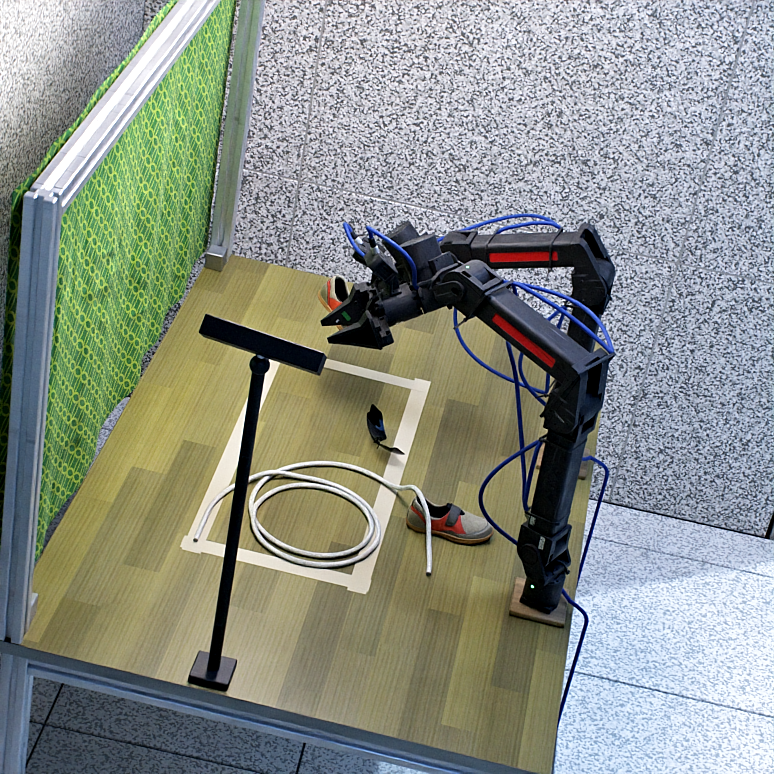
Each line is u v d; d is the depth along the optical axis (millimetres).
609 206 4179
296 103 4155
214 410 3299
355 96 4126
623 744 3882
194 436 3222
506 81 4055
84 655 2715
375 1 4002
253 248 4368
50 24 3324
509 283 2815
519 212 4219
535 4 3954
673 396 4418
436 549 3068
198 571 2918
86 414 2981
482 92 4077
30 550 2645
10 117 3194
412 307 2861
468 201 4223
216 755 3657
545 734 2738
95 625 2773
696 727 3966
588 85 4033
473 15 3986
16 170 3309
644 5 3921
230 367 3425
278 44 4086
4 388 2483
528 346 2778
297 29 4061
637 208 4171
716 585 4400
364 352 3549
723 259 4208
